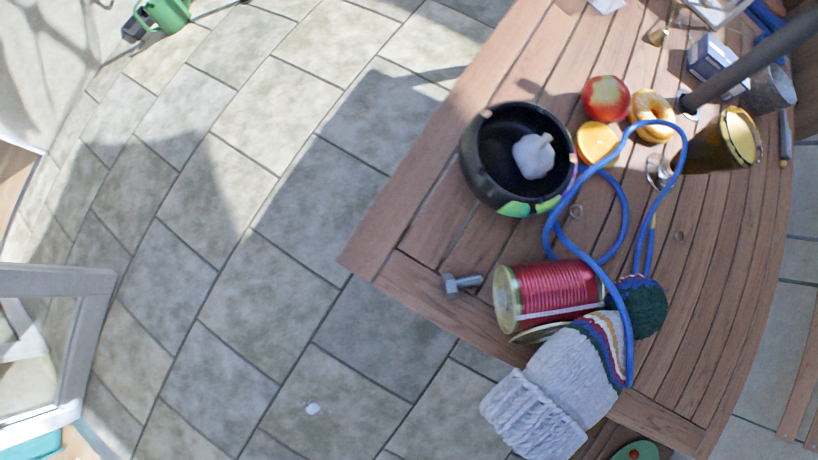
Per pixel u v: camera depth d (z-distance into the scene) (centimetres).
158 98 126.6
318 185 119.4
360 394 108.1
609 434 69.4
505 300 37.1
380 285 41.7
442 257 42.3
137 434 102.5
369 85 125.8
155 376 107.3
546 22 48.4
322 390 108.2
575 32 48.2
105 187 119.9
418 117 123.5
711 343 39.9
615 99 38.3
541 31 48.0
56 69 105.9
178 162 121.3
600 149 40.8
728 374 38.8
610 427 69.8
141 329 110.3
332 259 115.4
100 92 128.6
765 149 45.6
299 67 127.7
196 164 121.0
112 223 117.3
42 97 105.9
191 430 104.1
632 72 47.2
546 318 33.5
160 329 110.5
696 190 43.9
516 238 42.7
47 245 115.4
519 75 46.5
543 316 33.3
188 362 108.8
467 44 129.2
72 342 93.0
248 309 112.4
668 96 46.6
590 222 43.0
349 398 107.8
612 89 38.1
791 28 20.9
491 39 47.5
